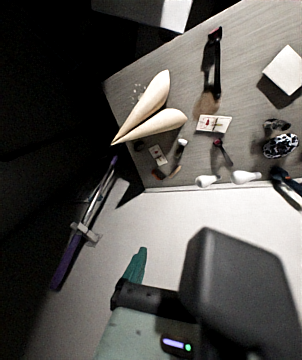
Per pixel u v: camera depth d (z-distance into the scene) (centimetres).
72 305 29.6
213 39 22.4
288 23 20.0
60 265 32.6
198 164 44.9
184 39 24.9
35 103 86.7
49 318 28.6
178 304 7.6
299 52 21.8
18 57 78.5
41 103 90.6
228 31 22.6
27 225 72.9
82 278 34.7
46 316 29.2
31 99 84.4
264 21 20.6
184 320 6.8
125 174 90.4
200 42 24.6
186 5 31.2
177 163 47.1
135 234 42.2
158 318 6.8
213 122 33.4
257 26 21.2
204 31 23.4
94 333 24.1
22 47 81.0
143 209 51.9
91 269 36.2
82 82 109.7
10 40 74.9
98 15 77.8
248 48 23.3
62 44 93.7
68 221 62.2
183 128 37.6
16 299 35.2
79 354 22.2
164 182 56.1
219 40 21.8
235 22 21.6
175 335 5.9
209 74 27.6
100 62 78.9
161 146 44.0
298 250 24.6
